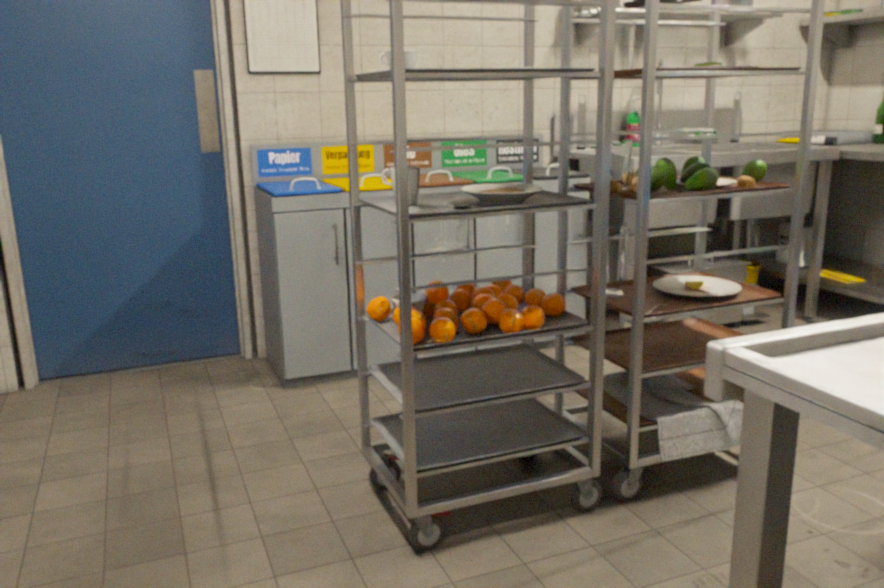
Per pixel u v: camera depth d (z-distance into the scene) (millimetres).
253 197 3422
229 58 3385
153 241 3395
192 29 3265
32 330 3291
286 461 2551
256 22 3253
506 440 2155
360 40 3446
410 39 3529
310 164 3456
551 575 1913
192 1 3242
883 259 4312
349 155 2100
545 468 2467
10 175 3133
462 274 3373
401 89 1700
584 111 3812
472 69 1783
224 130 3375
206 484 2407
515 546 2040
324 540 2086
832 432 2687
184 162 3371
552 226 3490
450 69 1763
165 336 3505
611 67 1884
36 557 2034
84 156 3218
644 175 1990
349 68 2047
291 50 3331
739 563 836
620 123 4010
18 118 3099
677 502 2245
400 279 1805
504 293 2270
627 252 3434
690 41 4094
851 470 2414
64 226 3249
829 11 4188
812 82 2129
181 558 2016
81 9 3097
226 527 2160
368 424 2288
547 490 2328
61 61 3111
